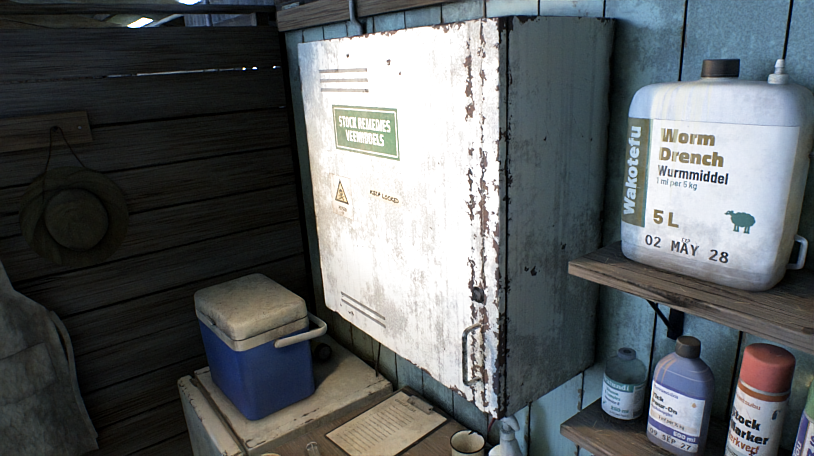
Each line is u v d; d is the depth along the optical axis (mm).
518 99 805
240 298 1716
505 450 1251
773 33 732
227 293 1759
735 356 879
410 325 1127
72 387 1779
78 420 1829
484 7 1146
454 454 1372
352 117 1123
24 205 1602
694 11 809
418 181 989
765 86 631
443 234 965
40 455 1734
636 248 808
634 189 789
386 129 1033
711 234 712
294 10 1783
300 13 1755
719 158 682
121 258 1923
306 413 1674
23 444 1700
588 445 891
